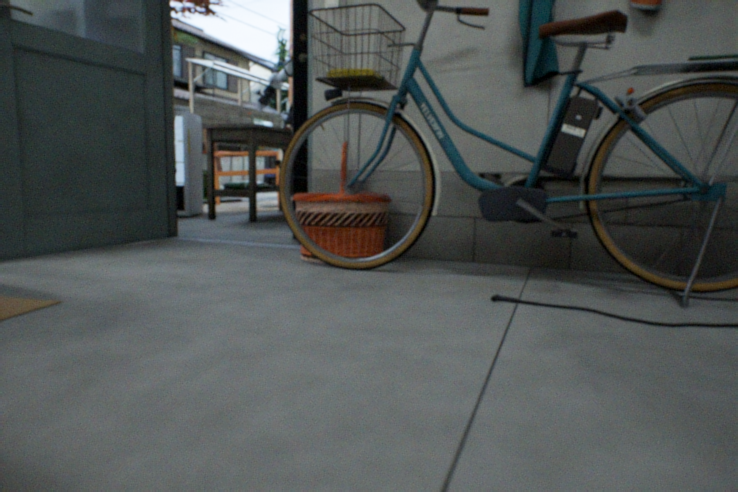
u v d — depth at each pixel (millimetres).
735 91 1586
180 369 1022
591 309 1509
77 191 2411
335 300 1597
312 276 1959
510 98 2207
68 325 1296
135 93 2664
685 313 1514
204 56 21906
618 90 2063
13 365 1028
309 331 1281
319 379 985
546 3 2018
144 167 2748
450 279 1948
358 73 1890
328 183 2538
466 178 1892
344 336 1246
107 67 2508
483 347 1184
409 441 762
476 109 2261
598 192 1756
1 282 1766
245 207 5662
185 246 2674
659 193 1641
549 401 906
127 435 765
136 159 2698
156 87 2769
